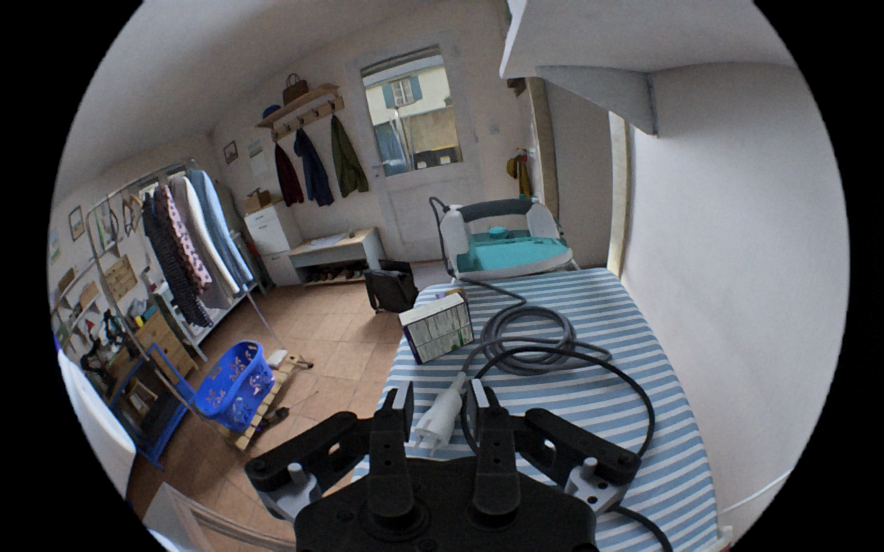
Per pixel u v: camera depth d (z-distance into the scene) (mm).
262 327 2028
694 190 244
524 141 1887
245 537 150
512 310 360
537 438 87
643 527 72
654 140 319
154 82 444
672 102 228
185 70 656
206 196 791
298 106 1864
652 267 410
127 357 629
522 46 210
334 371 1442
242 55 1031
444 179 2140
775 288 94
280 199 2343
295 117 1963
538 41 191
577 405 216
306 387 1332
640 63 211
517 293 412
